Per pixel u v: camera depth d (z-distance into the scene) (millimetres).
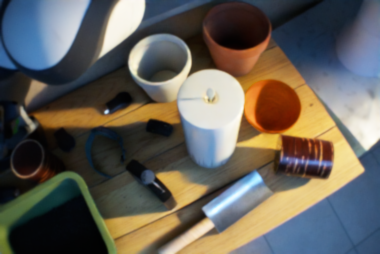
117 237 611
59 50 221
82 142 691
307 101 701
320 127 676
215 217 614
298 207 613
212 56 696
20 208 558
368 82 757
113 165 668
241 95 487
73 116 718
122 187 648
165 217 621
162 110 711
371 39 660
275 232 1330
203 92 492
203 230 586
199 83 498
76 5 209
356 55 728
